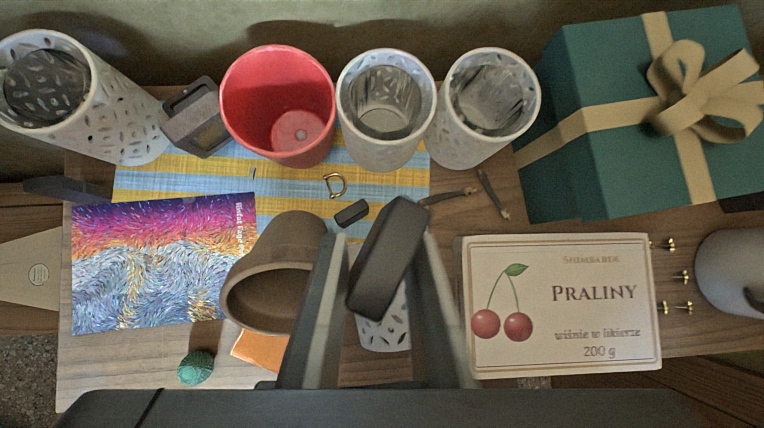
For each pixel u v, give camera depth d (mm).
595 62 251
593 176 248
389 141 255
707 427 639
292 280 314
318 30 303
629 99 250
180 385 320
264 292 288
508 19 303
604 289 325
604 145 245
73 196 305
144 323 323
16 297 634
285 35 307
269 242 245
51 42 255
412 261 90
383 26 302
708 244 363
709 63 259
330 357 69
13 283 632
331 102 266
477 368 308
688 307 356
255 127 310
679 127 222
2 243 649
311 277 81
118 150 294
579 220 367
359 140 263
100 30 287
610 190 242
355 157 328
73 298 320
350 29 304
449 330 65
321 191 348
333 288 76
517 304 317
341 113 254
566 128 267
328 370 66
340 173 352
